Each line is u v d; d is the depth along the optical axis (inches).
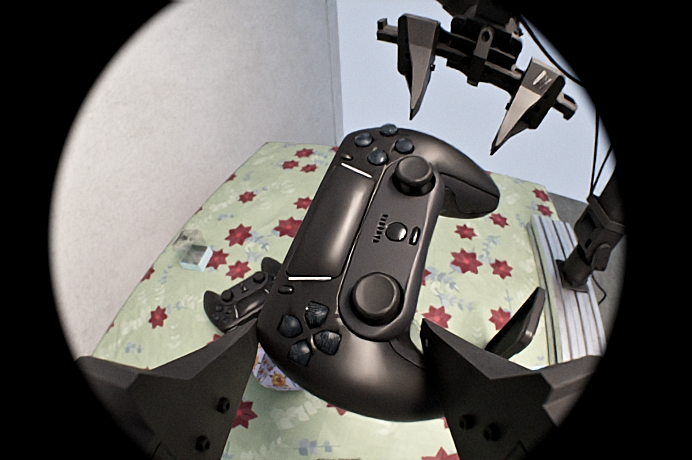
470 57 5.96
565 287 14.23
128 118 20.00
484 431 2.24
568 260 14.44
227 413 3.21
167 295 17.96
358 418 12.03
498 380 2.33
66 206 15.34
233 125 38.11
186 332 15.79
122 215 22.29
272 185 27.17
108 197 20.07
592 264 11.73
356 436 11.31
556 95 4.83
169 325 16.12
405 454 10.35
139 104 20.75
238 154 41.40
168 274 19.44
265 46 39.18
